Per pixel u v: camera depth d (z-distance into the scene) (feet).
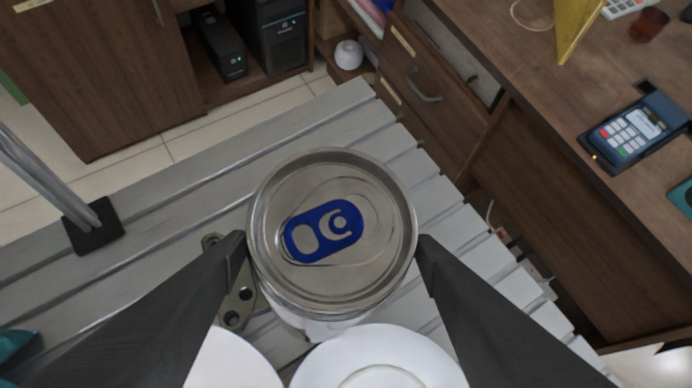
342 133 2.175
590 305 3.486
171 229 1.886
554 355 0.256
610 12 3.304
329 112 2.227
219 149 2.082
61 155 5.206
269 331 1.726
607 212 2.926
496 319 0.300
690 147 2.824
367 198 0.485
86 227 1.781
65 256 1.801
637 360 4.613
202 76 5.613
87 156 4.940
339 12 5.524
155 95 4.768
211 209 1.941
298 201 0.476
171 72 4.636
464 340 0.323
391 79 4.325
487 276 1.895
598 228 3.058
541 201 3.447
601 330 3.503
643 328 3.102
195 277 0.357
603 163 2.666
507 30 3.187
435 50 3.687
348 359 1.535
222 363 1.605
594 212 3.025
